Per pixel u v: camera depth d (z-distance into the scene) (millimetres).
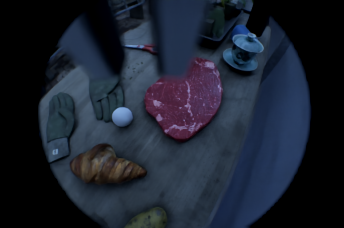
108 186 207
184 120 259
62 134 246
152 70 362
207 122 259
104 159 190
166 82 314
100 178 181
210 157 238
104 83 321
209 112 271
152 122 275
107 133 260
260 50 308
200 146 249
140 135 259
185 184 213
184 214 188
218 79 323
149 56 397
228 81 343
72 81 342
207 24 383
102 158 189
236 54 334
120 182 191
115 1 1830
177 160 234
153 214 164
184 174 222
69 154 230
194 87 306
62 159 226
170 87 305
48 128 251
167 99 286
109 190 204
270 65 675
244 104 303
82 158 188
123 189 206
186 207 194
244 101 308
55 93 319
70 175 211
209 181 215
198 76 327
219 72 361
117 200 196
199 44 430
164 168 227
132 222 158
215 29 415
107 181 188
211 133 263
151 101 283
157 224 156
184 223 181
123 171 191
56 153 222
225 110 293
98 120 276
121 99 296
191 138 257
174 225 179
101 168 182
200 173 223
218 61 388
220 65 378
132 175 197
